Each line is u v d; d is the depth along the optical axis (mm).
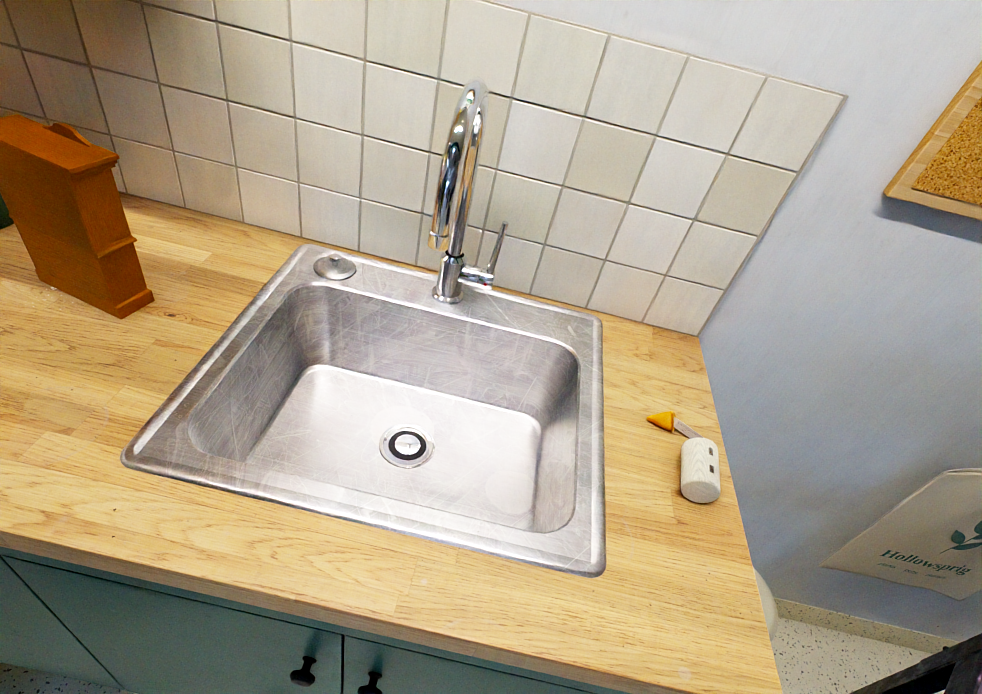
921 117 677
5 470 528
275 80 754
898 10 610
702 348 969
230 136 821
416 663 678
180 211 913
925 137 685
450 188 552
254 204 894
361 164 821
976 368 912
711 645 540
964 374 923
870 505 1188
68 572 644
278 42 721
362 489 782
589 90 704
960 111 652
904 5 606
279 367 832
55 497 519
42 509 508
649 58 669
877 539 1144
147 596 659
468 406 944
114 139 852
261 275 830
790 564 1390
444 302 862
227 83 767
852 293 853
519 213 834
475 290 909
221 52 741
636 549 604
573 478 664
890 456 1079
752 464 1156
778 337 929
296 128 798
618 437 726
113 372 640
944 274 810
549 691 675
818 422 1047
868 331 895
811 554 1346
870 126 692
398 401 921
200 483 556
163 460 567
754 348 952
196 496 548
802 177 746
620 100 706
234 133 816
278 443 811
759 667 533
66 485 529
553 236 853
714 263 843
